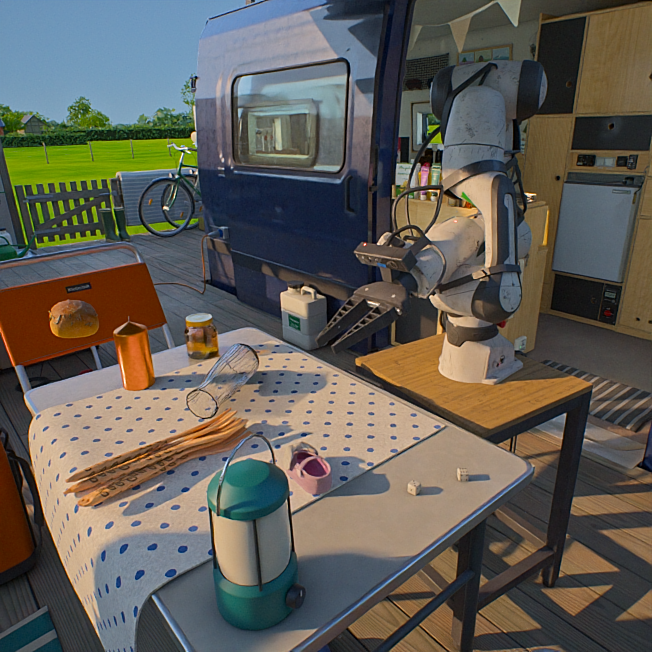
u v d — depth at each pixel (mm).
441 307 1019
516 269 921
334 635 611
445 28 3894
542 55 3171
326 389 1134
